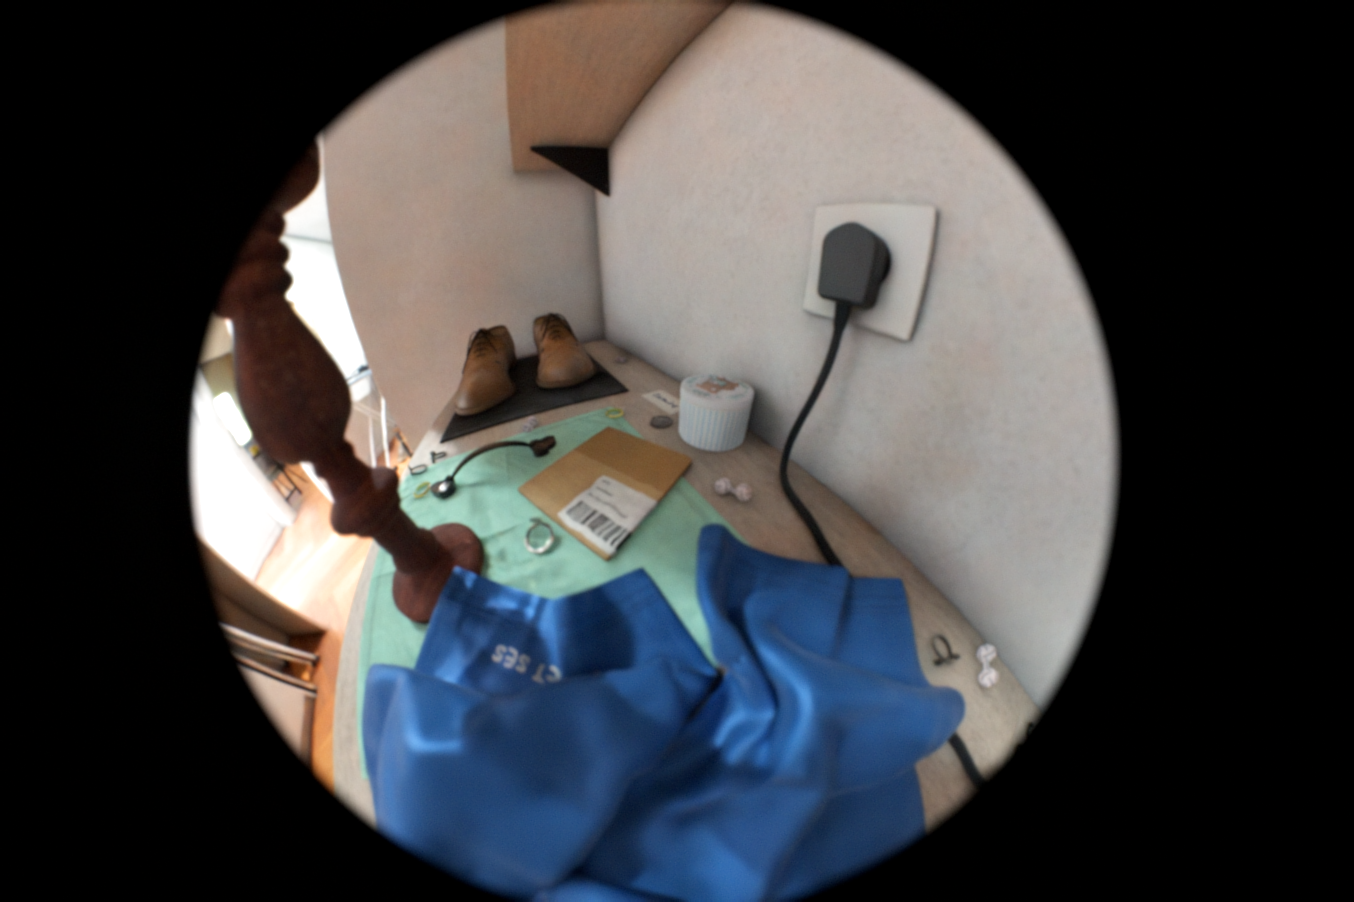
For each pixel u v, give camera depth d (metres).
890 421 0.117
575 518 0.152
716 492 0.178
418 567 0.091
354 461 0.062
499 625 0.096
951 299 0.058
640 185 0.256
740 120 0.091
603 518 0.153
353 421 1.363
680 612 0.109
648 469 0.191
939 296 0.063
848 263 0.086
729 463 0.205
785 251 0.139
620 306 0.494
